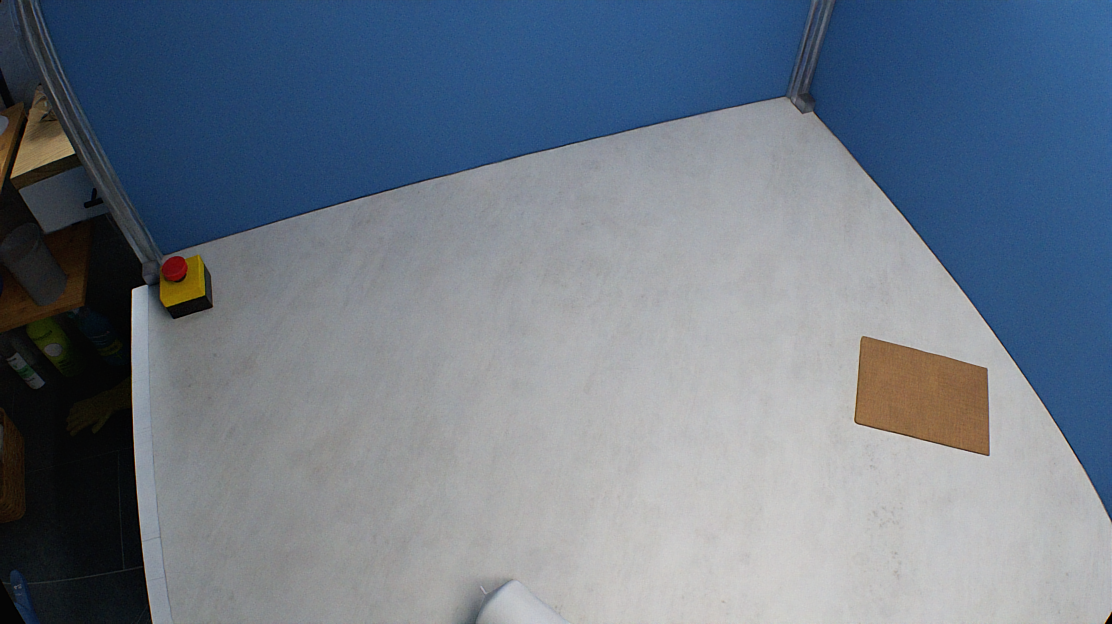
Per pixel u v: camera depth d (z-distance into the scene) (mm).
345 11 896
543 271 1074
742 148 1248
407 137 1104
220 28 840
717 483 873
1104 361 799
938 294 1056
